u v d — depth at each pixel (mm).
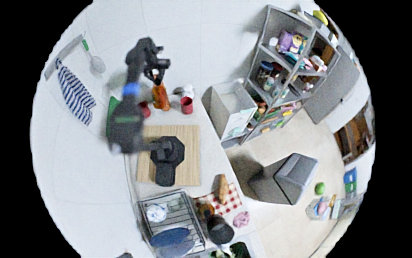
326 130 1779
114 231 258
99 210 251
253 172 1436
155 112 812
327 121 1850
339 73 805
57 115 161
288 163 818
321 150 1561
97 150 381
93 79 399
